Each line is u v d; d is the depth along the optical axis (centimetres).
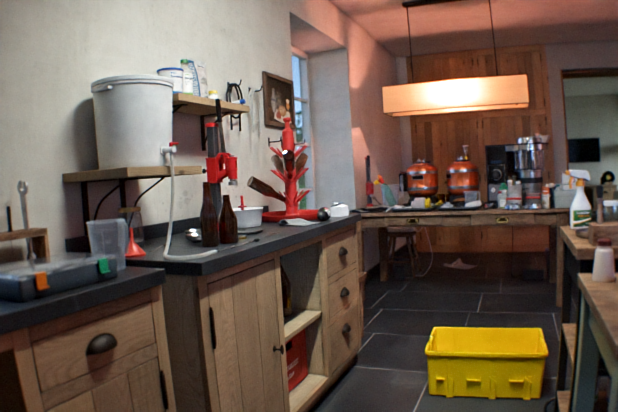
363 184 481.4
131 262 146.8
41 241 139.3
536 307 351.7
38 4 146.3
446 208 377.8
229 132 260.9
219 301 147.5
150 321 124.7
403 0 412.0
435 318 350.6
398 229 506.8
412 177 429.9
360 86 483.3
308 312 228.4
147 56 200.5
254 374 165.0
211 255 148.1
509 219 355.4
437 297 409.2
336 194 463.4
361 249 408.4
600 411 155.6
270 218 246.5
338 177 461.3
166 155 166.2
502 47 578.8
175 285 141.4
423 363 267.5
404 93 411.5
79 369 101.1
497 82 379.0
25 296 92.1
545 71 559.8
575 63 543.2
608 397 159.9
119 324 114.2
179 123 221.4
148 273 122.4
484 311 356.3
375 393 233.9
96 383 105.4
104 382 108.6
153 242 187.7
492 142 595.3
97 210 166.1
